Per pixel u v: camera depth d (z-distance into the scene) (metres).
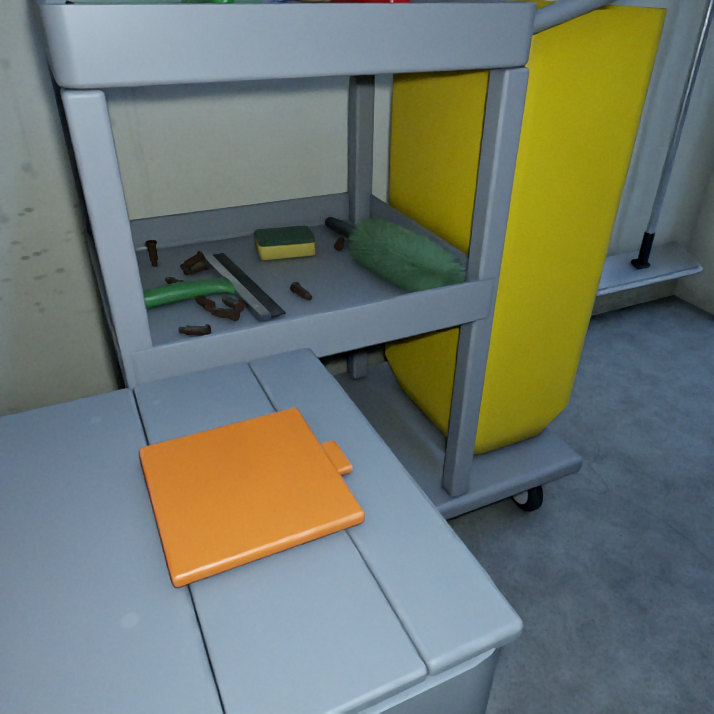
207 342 0.704
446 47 0.656
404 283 0.883
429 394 1.164
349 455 0.541
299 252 1.031
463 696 0.403
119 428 0.568
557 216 0.906
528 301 0.969
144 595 0.417
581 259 0.974
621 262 1.850
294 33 0.583
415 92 0.973
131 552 0.447
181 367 0.705
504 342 0.992
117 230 0.603
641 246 1.825
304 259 1.030
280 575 0.432
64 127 0.889
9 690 0.361
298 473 0.500
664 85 1.652
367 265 0.961
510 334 0.989
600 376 1.688
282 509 0.466
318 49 0.600
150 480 0.491
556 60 0.775
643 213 1.862
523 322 0.988
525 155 0.827
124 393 0.615
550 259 0.944
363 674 0.372
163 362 0.692
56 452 0.538
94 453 0.538
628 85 0.844
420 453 1.163
